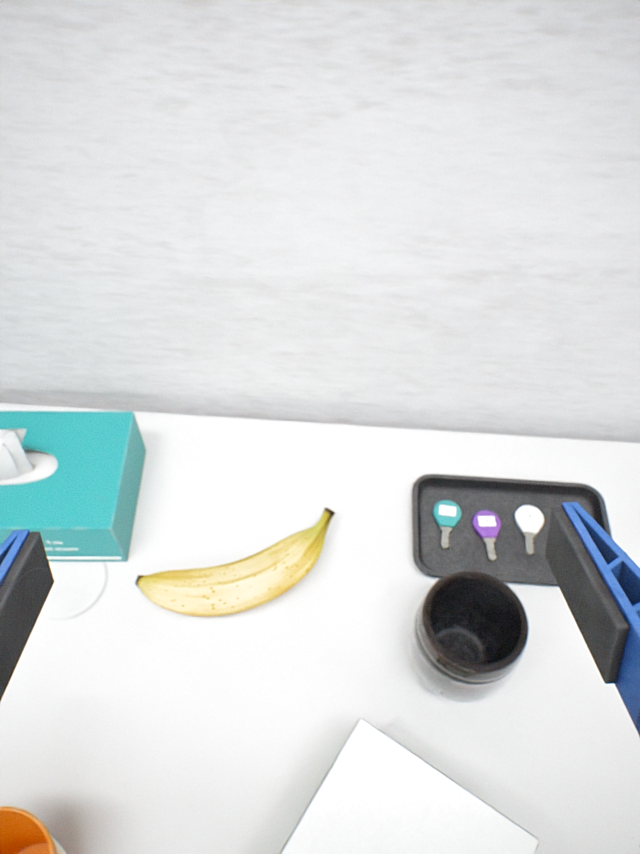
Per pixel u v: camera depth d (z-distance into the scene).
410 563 0.596
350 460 0.656
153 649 0.549
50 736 0.511
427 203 0.496
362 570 0.591
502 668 0.459
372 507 0.627
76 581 0.581
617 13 0.389
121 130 0.466
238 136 0.464
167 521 0.615
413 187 0.487
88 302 0.598
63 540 0.559
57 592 0.576
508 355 0.617
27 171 0.497
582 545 0.124
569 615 0.571
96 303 0.599
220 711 0.523
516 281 0.549
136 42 0.419
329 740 0.513
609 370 0.625
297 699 0.529
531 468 0.654
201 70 0.430
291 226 0.520
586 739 0.516
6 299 0.602
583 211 0.493
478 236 0.516
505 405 0.674
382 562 0.596
